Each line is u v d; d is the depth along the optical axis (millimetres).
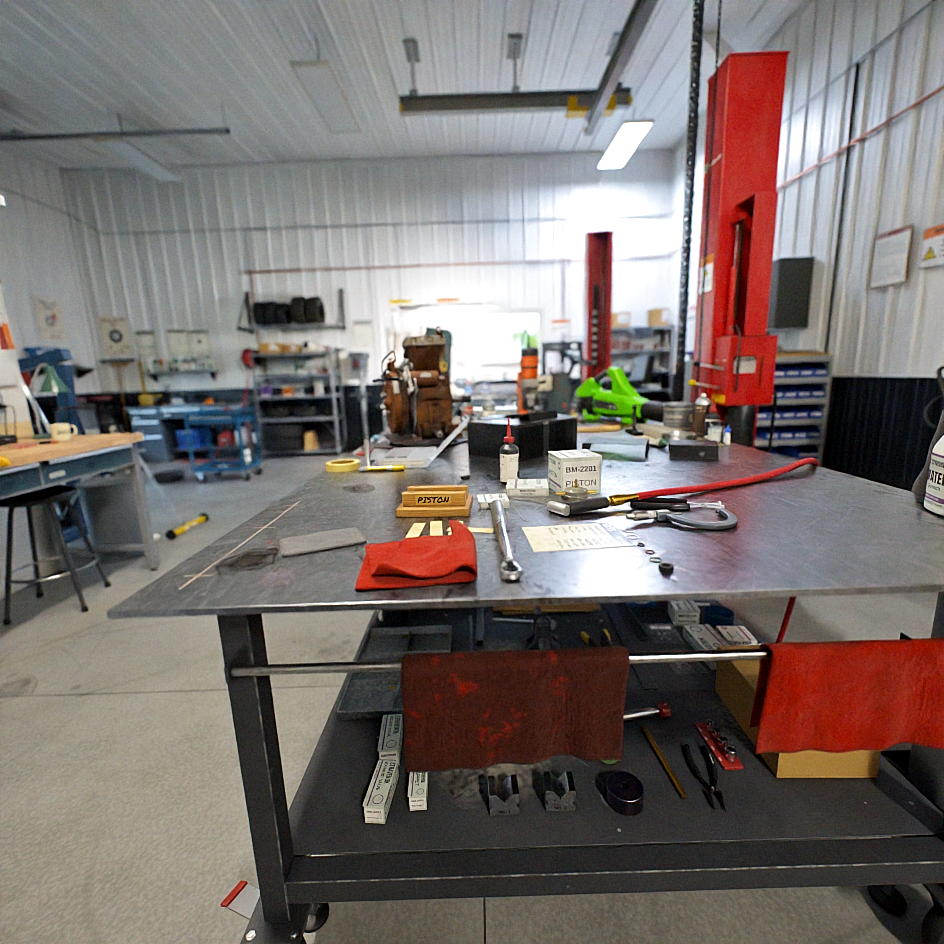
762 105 2456
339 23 4240
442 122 5936
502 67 4899
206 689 1882
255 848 858
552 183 6999
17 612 2578
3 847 1263
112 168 6930
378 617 1754
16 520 2845
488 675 715
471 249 7174
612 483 1274
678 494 1144
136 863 1209
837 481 1217
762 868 874
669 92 5473
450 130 6169
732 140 2488
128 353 7430
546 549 818
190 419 5534
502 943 1015
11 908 1114
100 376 7498
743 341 2535
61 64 4632
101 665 2066
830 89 3887
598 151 6904
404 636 1673
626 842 925
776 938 1008
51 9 3976
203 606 654
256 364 7464
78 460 2516
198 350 7423
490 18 4239
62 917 1092
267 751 824
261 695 808
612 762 1104
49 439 2769
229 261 7189
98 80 4924
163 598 683
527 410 2711
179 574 766
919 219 3149
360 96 5353
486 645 1606
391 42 4504
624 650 725
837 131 3827
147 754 1563
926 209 3102
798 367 4063
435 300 7318
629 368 7118
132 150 5569
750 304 2483
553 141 6563
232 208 7043
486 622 1754
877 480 3552
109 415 7086
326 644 2171
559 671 718
